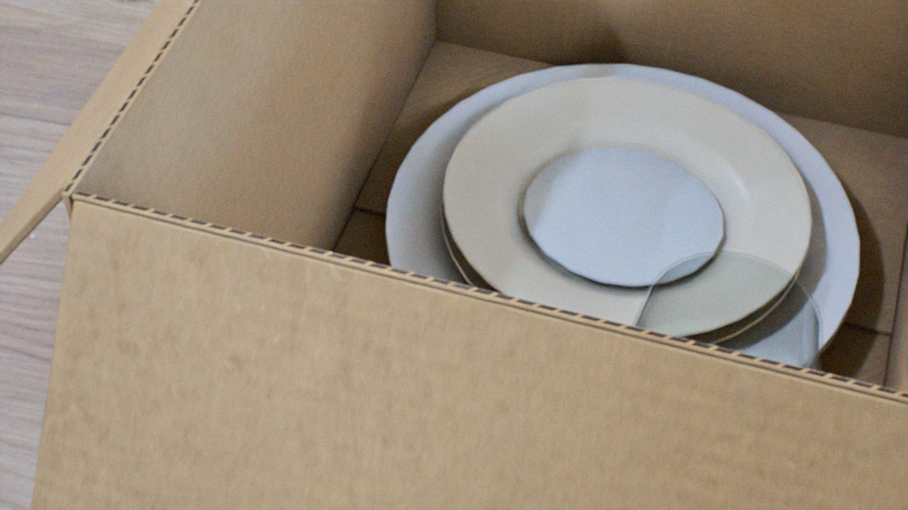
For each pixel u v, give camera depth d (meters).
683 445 0.441
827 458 0.431
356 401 0.464
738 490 0.439
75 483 0.494
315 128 0.719
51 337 0.765
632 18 0.855
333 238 0.796
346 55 0.741
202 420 0.479
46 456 0.495
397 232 0.767
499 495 0.458
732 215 0.768
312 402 0.468
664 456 0.443
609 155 0.796
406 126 0.863
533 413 0.451
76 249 0.480
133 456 0.487
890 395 0.426
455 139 0.817
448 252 0.763
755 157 0.788
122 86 0.546
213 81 0.577
